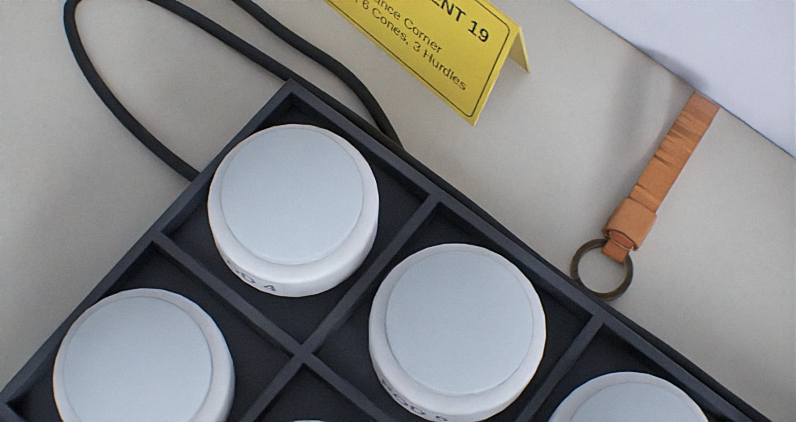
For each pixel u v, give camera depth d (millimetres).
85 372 469
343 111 576
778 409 534
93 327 478
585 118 591
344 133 550
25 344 537
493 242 530
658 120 592
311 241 496
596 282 557
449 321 481
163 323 479
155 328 477
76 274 551
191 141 580
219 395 481
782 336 548
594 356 524
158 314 481
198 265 520
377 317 496
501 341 479
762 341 547
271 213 497
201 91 591
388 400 514
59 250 556
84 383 468
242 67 597
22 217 562
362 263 538
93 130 581
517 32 535
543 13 614
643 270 560
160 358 472
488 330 480
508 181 576
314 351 509
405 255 540
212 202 514
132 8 610
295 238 495
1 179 570
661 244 565
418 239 543
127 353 472
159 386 467
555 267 548
